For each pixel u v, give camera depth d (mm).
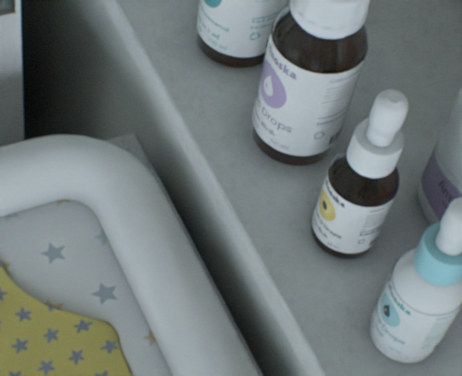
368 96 609
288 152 563
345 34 504
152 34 616
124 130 1403
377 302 507
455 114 515
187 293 1084
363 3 494
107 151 1175
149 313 1095
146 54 607
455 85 623
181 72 602
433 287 470
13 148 1165
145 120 1312
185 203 1262
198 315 1070
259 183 564
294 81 523
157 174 1259
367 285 535
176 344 1064
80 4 1424
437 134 599
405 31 644
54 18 1564
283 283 530
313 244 545
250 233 544
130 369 1073
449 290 472
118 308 1114
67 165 1163
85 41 1452
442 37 645
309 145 558
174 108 587
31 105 1863
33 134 1914
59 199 1181
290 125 547
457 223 439
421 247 462
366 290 533
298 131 549
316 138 554
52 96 1707
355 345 514
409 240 555
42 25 1639
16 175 1146
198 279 1101
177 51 611
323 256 542
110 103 1427
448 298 472
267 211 554
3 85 1314
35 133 1897
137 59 619
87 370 1064
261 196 559
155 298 1090
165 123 1247
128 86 1335
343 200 507
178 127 588
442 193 540
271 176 567
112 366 1070
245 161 571
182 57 608
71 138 1183
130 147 1276
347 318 523
